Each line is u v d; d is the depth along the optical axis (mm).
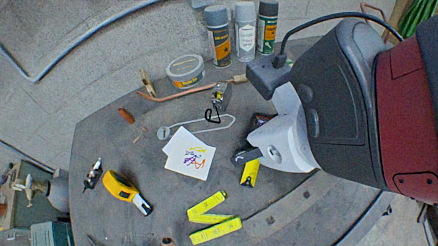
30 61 132
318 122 81
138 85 476
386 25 55
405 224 623
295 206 248
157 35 379
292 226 230
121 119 385
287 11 497
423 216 568
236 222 228
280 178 286
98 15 227
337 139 67
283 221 234
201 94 422
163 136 342
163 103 410
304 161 114
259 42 492
